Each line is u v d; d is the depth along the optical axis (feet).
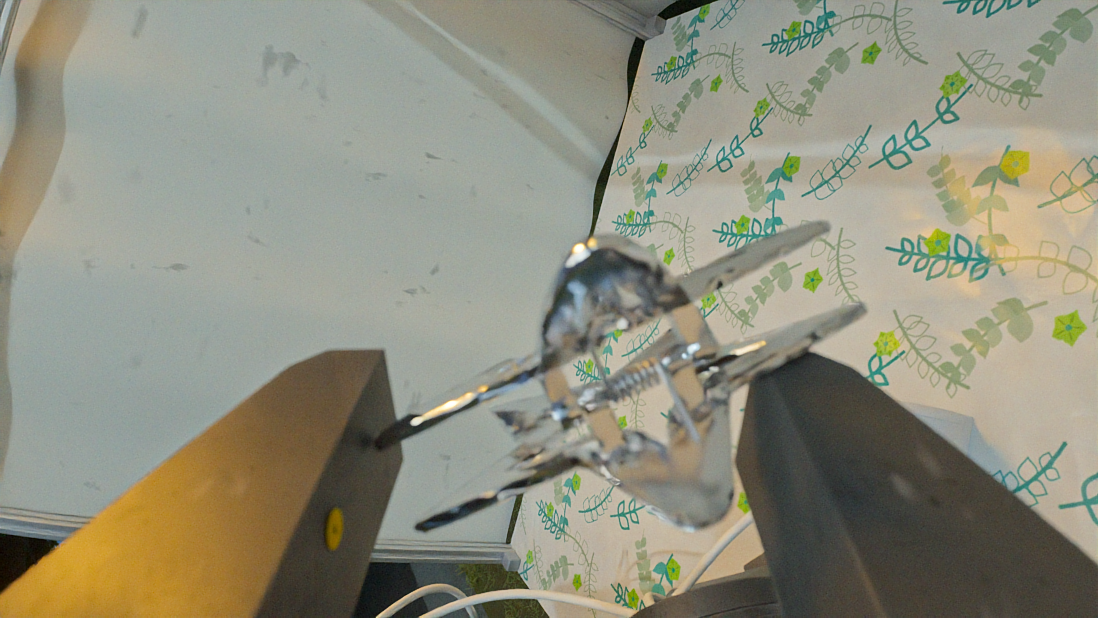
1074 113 1.029
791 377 0.301
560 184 2.545
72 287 1.792
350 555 0.277
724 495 0.249
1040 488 0.984
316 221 2.141
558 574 2.295
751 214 1.775
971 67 1.238
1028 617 0.175
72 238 1.779
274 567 0.204
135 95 1.787
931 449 0.251
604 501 2.133
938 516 0.217
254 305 2.051
